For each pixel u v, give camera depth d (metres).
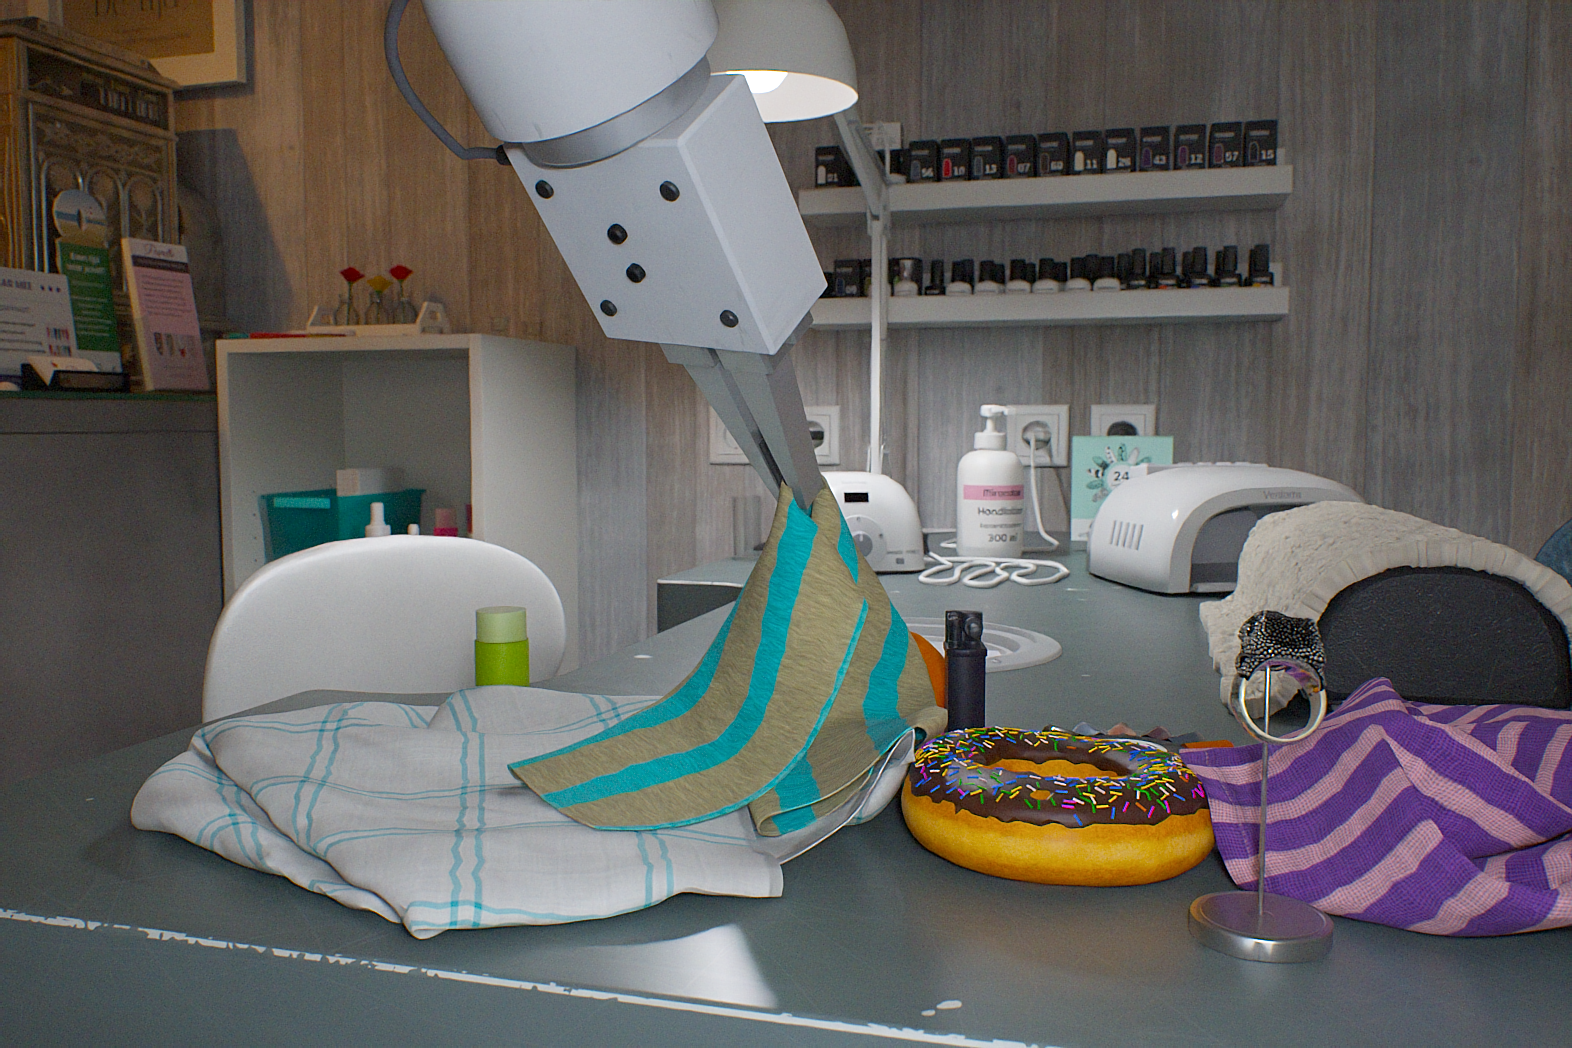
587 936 0.360
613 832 0.401
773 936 0.360
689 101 0.363
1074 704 0.657
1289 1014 0.311
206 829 0.419
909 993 0.324
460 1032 0.338
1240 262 1.631
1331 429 1.616
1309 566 0.663
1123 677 0.727
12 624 1.436
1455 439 1.578
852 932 0.363
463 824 0.413
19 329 1.605
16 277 1.609
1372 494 1.608
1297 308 1.616
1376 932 0.361
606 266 0.413
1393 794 0.364
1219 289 1.537
